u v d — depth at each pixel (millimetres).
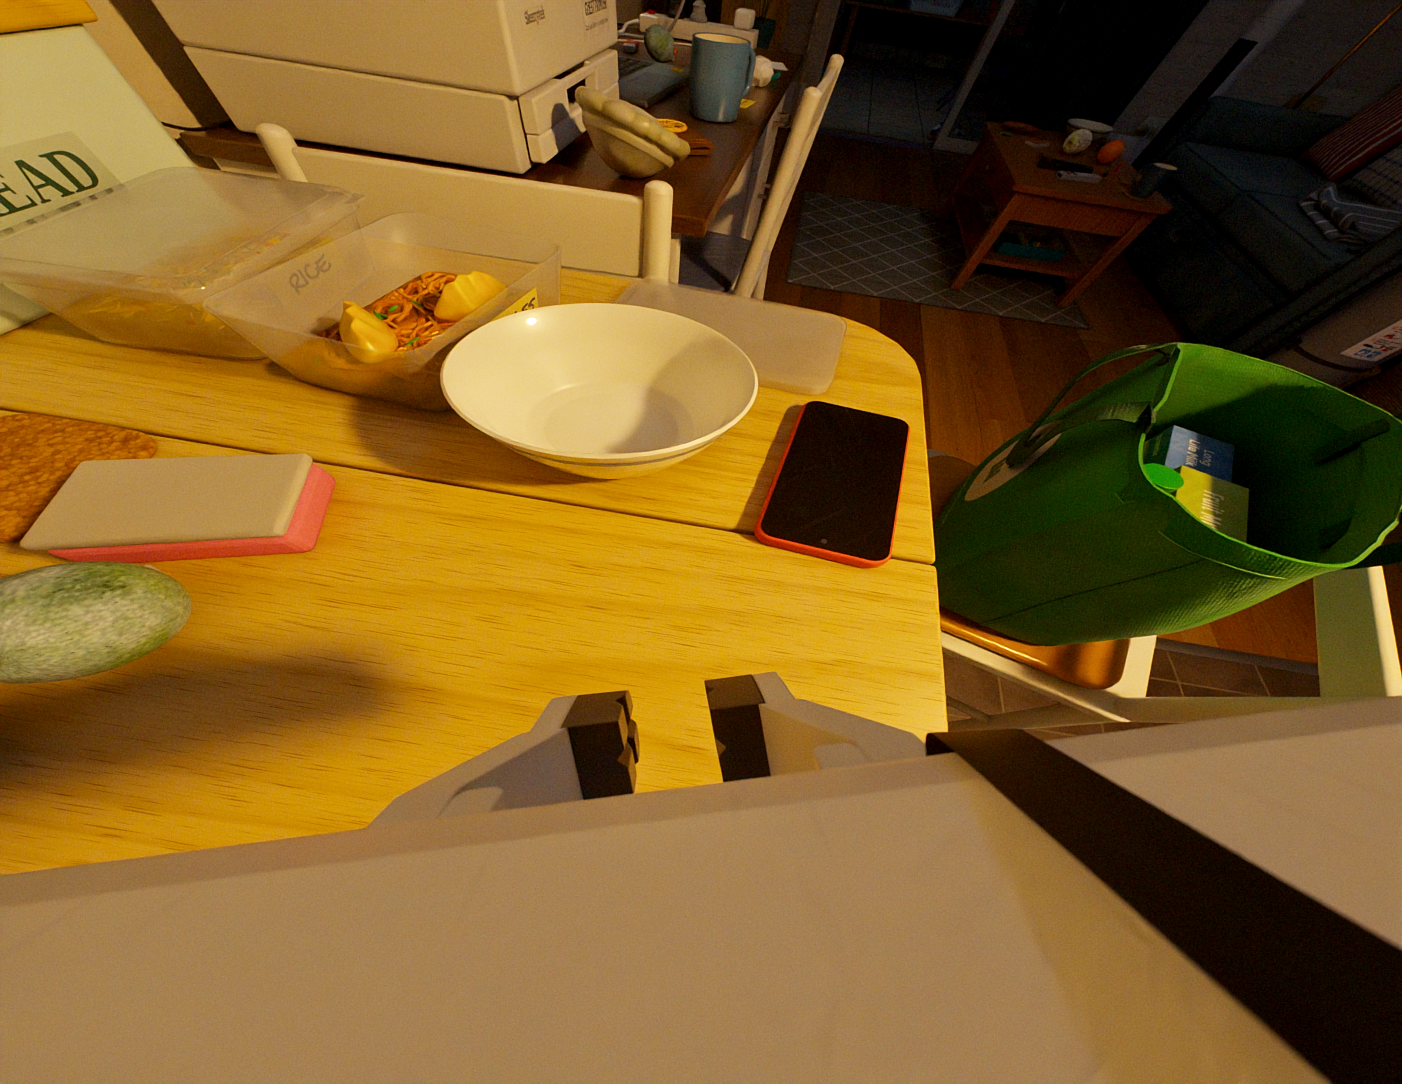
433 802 55
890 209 2426
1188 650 1047
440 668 191
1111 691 517
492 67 424
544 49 459
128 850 150
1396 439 342
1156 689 986
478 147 486
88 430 240
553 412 272
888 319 1778
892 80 4313
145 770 162
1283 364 1307
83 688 175
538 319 252
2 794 155
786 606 223
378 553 219
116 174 302
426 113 465
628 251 425
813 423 290
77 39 270
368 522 229
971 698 937
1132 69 2573
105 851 149
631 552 233
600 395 285
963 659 537
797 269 1936
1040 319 1880
